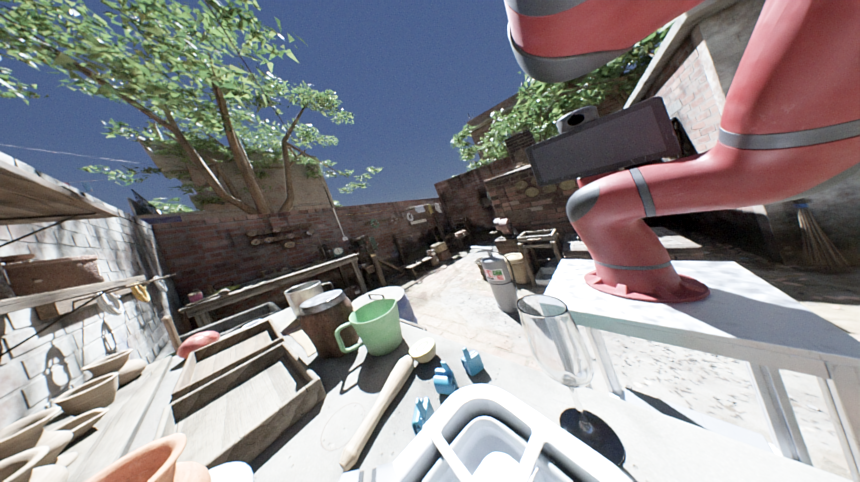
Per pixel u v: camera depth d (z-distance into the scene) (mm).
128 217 1452
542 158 522
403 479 174
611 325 388
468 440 202
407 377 340
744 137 233
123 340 873
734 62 1324
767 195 264
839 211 1230
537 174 542
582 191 416
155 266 1607
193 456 283
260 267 2429
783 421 475
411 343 445
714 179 281
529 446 175
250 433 271
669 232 1520
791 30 160
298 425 303
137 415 383
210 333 649
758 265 1461
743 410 670
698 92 1601
